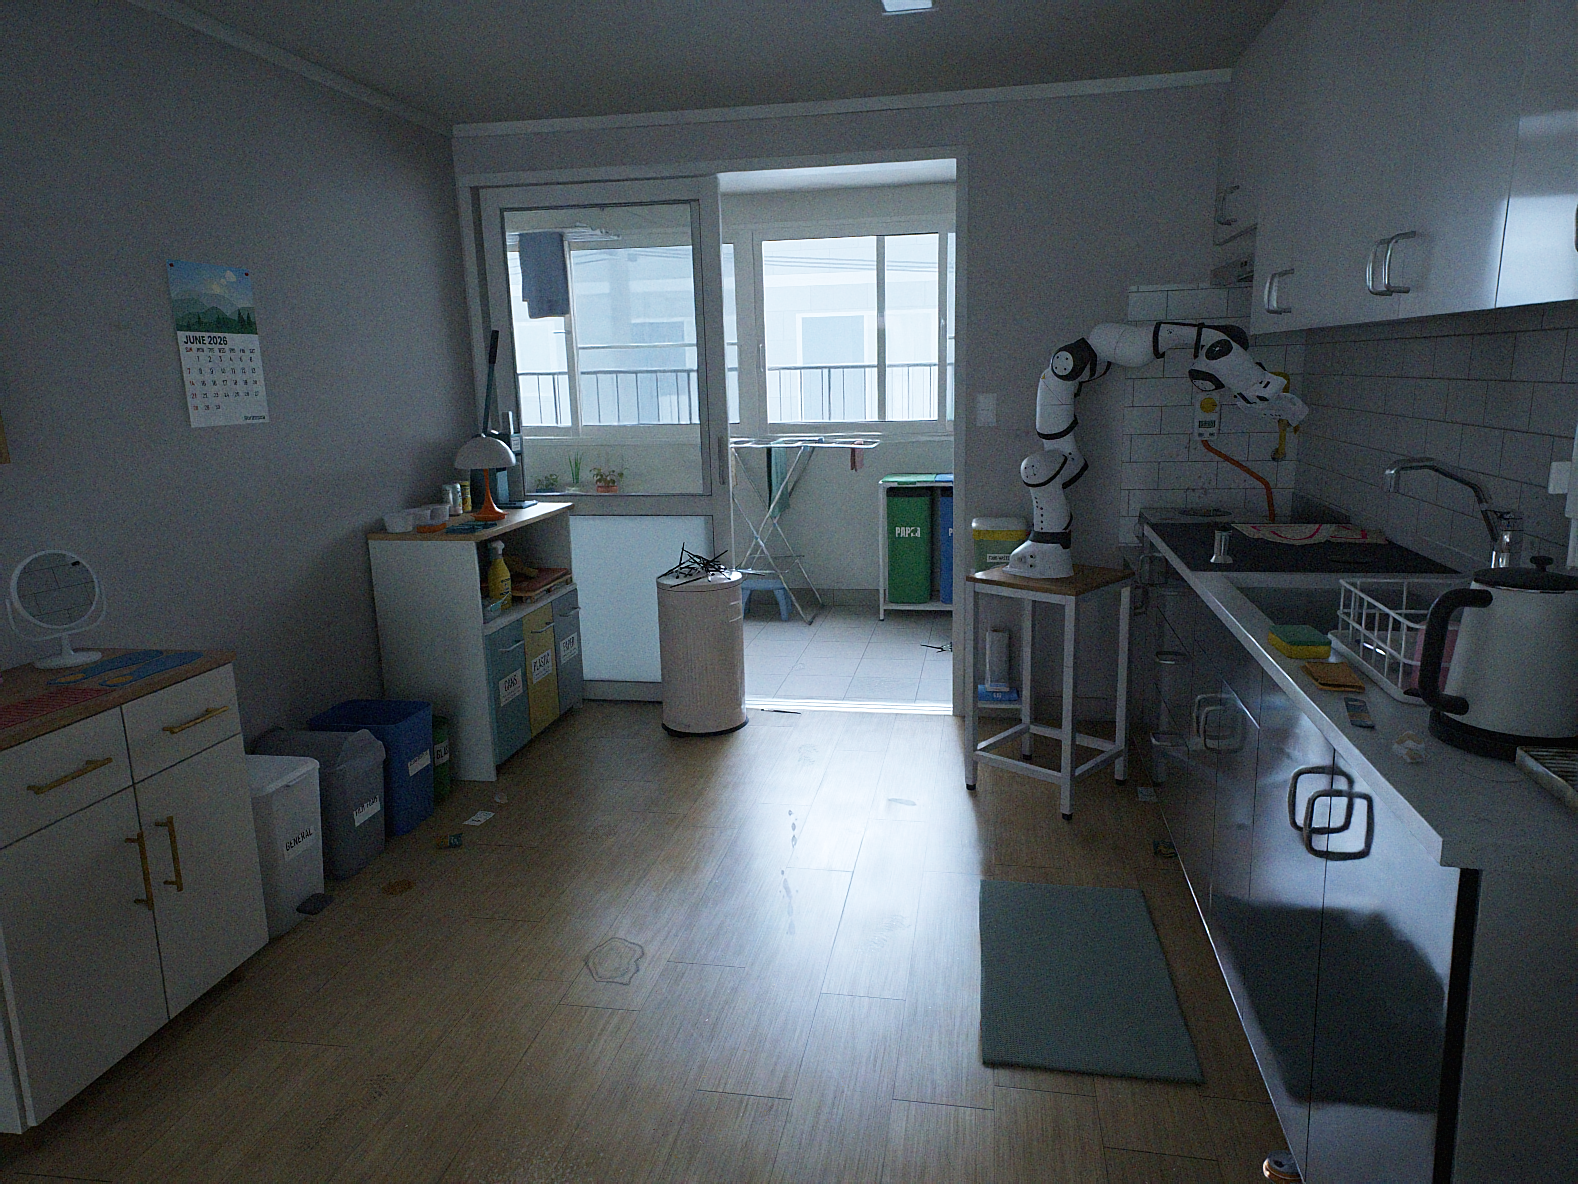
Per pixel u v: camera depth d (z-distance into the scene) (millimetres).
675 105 3791
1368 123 2158
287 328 3129
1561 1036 1130
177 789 2200
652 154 3928
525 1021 2277
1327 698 1565
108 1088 2120
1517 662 1306
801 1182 1814
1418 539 2657
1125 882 2810
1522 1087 1149
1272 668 1765
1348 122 2280
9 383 2273
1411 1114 1244
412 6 2745
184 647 2750
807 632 5517
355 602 3468
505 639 3637
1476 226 1668
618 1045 2187
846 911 2691
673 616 3927
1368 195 2146
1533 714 1303
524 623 3783
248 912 2414
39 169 2343
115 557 2537
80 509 2442
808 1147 1893
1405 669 1676
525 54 3161
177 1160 1920
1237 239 3392
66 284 2406
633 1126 1956
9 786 1837
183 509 2741
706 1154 1883
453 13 2800
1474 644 1346
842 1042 2177
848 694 4459
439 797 3460
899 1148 1885
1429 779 1265
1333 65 2393
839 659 4994
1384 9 2092
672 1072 2100
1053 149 3682
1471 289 1679
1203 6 2903
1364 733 1419
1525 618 1298
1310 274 2519
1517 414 2191
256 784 2587
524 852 3070
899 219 5630
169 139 2696
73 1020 1974
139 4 2594
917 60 3311
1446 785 1247
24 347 2306
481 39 3016
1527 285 1507
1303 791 1657
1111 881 2816
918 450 5860
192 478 2770
